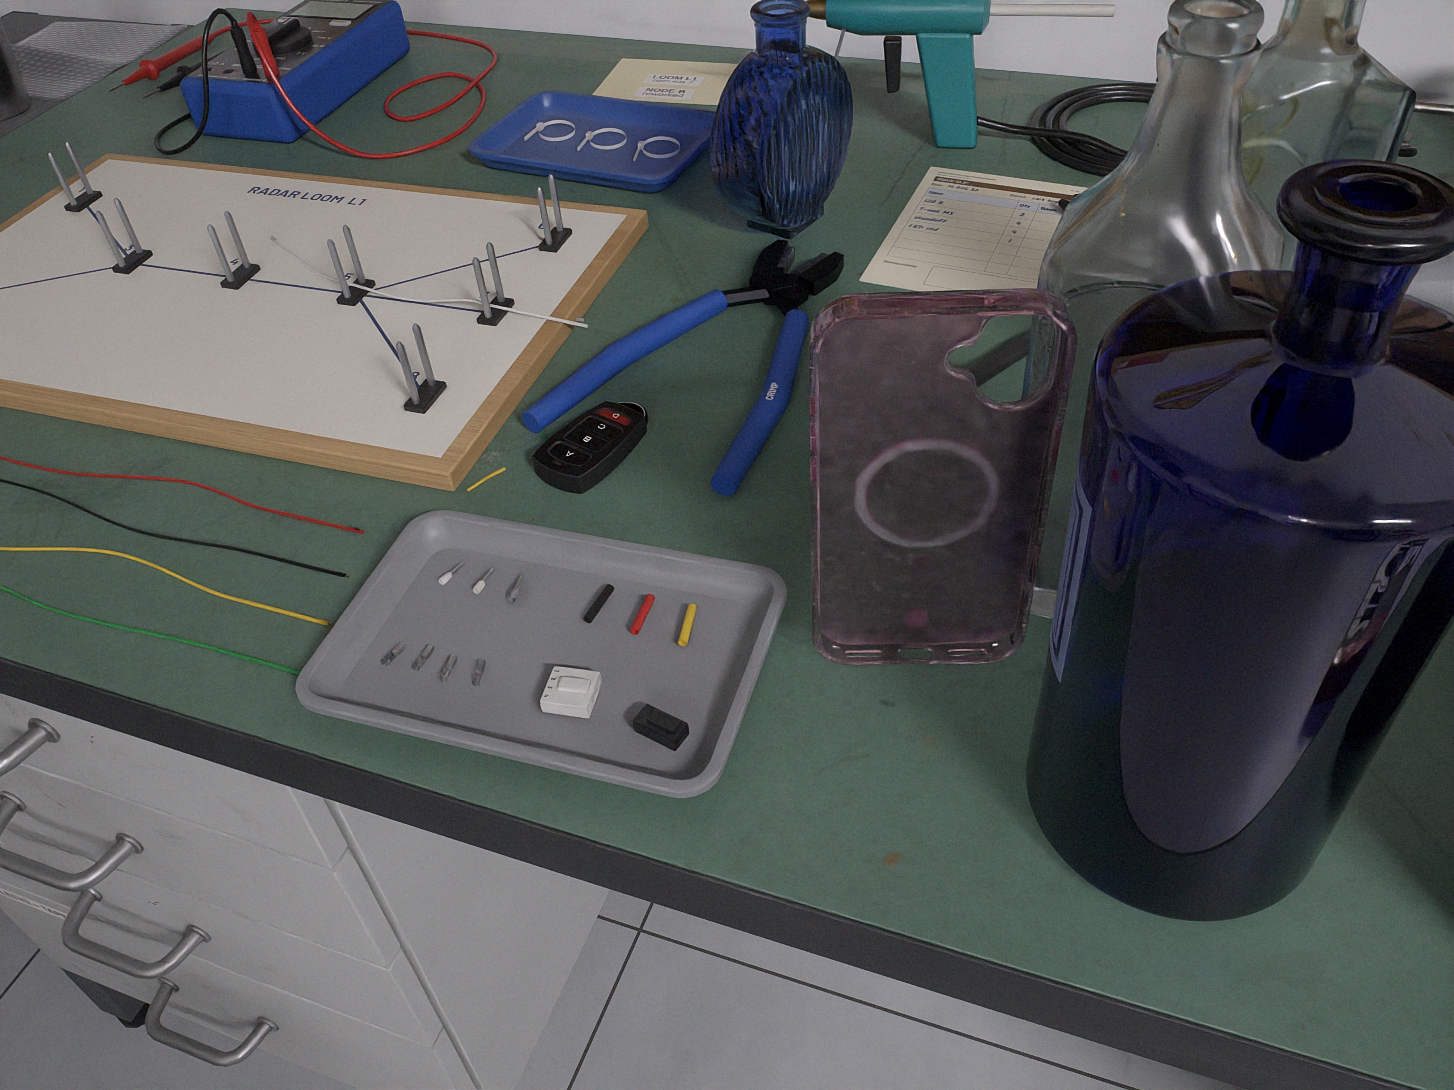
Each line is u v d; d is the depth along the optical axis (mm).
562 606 494
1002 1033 1107
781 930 406
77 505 565
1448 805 403
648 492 548
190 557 535
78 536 550
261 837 628
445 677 468
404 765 443
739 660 466
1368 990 358
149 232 742
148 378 621
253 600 512
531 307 649
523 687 463
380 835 657
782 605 473
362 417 584
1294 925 375
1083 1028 378
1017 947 376
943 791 420
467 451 561
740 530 526
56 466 591
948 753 432
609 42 960
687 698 454
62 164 854
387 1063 847
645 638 478
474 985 817
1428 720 429
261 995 844
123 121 905
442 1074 815
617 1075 1100
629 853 410
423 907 722
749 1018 1132
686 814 420
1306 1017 354
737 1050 1110
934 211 723
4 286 703
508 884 838
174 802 640
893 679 459
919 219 717
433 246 706
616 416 573
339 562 526
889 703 450
